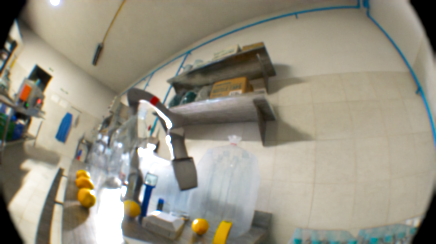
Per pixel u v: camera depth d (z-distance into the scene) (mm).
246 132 812
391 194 222
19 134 657
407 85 262
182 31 1838
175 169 454
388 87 367
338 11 733
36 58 1462
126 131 1843
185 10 1489
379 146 348
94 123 3613
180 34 1897
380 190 274
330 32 726
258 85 914
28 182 481
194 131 1066
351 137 460
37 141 1731
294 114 688
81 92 3179
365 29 524
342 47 631
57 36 1615
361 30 549
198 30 1789
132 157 474
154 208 481
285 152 635
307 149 576
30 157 898
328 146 519
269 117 722
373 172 331
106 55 2489
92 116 3555
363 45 524
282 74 841
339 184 420
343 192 393
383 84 393
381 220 206
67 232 96
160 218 314
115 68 2962
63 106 2637
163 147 1210
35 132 1718
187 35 1902
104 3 1234
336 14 739
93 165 758
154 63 2643
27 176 529
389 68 370
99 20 1540
